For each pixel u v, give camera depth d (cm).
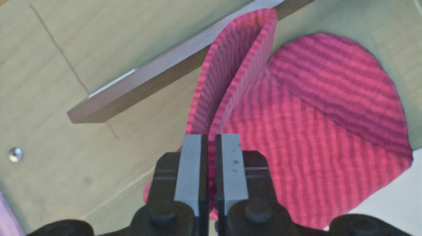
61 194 23.1
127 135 22.3
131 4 21.4
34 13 21.9
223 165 10.4
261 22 14.3
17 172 23.2
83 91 22.2
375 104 20.5
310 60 20.5
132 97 20.2
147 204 8.7
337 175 20.0
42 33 22.0
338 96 20.6
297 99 20.3
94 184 22.9
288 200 20.7
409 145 20.6
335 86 20.5
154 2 21.3
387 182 19.8
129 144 22.4
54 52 22.1
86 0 21.6
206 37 18.1
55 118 22.6
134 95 20.0
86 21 21.7
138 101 21.8
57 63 22.1
